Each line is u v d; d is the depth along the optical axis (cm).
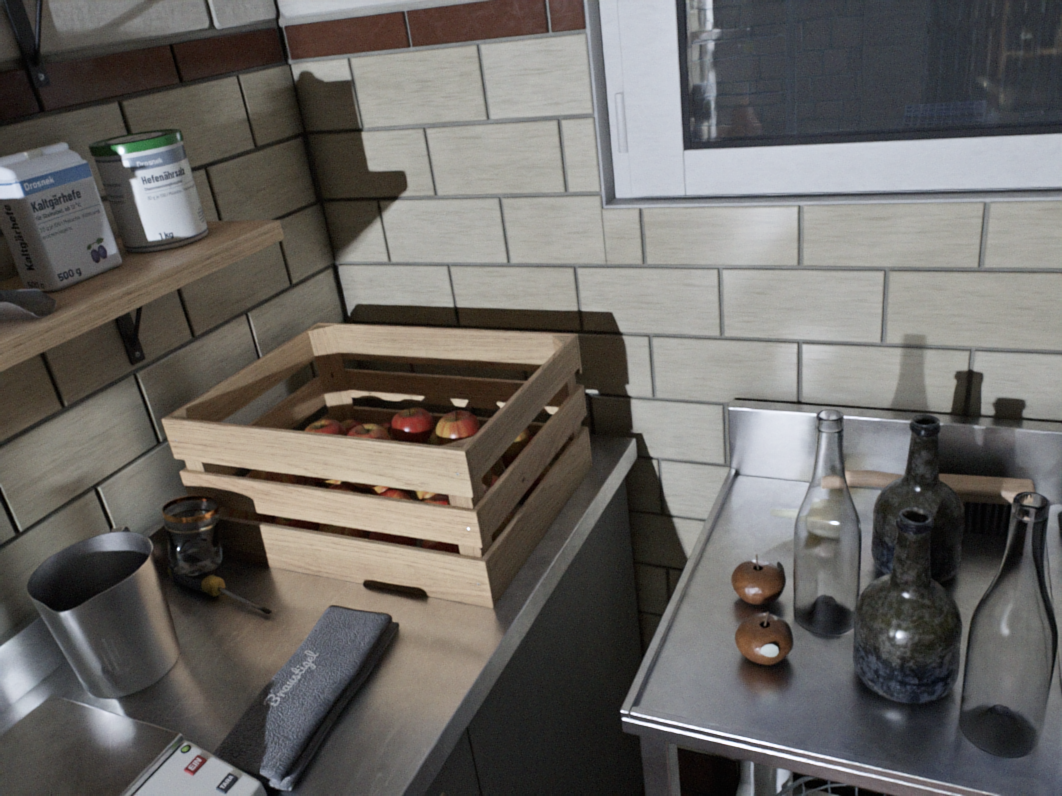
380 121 151.5
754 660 108.0
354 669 106.7
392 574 123.5
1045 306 123.1
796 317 138.0
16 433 113.2
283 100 152.8
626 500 162.3
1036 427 127.7
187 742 94.9
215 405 136.5
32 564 116.4
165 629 113.7
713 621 117.9
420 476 112.8
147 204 111.4
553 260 150.3
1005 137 119.4
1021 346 126.8
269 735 98.5
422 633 115.7
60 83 114.9
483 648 111.7
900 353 134.1
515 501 122.3
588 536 145.6
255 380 144.1
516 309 157.6
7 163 97.4
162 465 134.8
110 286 101.2
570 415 138.2
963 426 131.0
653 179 141.2
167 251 113.3
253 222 122.7
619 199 146.0
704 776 192.4
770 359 142.8
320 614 122.0
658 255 142.5
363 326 153.9
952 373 132.3
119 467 127.7
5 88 108.4
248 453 124.0
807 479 145.1
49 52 113.6
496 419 115.1
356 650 109.4
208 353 141.6
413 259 161.6
